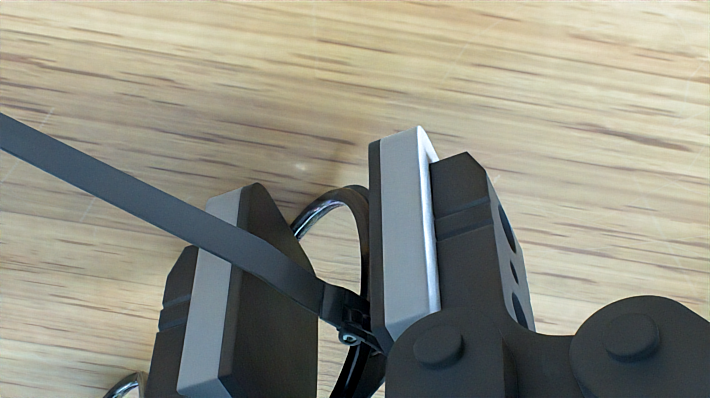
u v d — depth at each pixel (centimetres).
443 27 15.2
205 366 13.3
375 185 14.6
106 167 12.9
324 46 15.6
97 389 23.8
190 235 13.0
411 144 14.9
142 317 21.4
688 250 18.4
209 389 13.2
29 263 20.3
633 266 18.9
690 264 18.7
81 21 15.6
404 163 14.7
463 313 12.1
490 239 13.6
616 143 16.6
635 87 15.7
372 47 15.5
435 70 15.8
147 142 17.5
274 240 15.8
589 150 16.8
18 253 20.1
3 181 18.6
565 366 11.7
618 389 10.6
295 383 14.8
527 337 12.2
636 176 17.1
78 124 17.3
